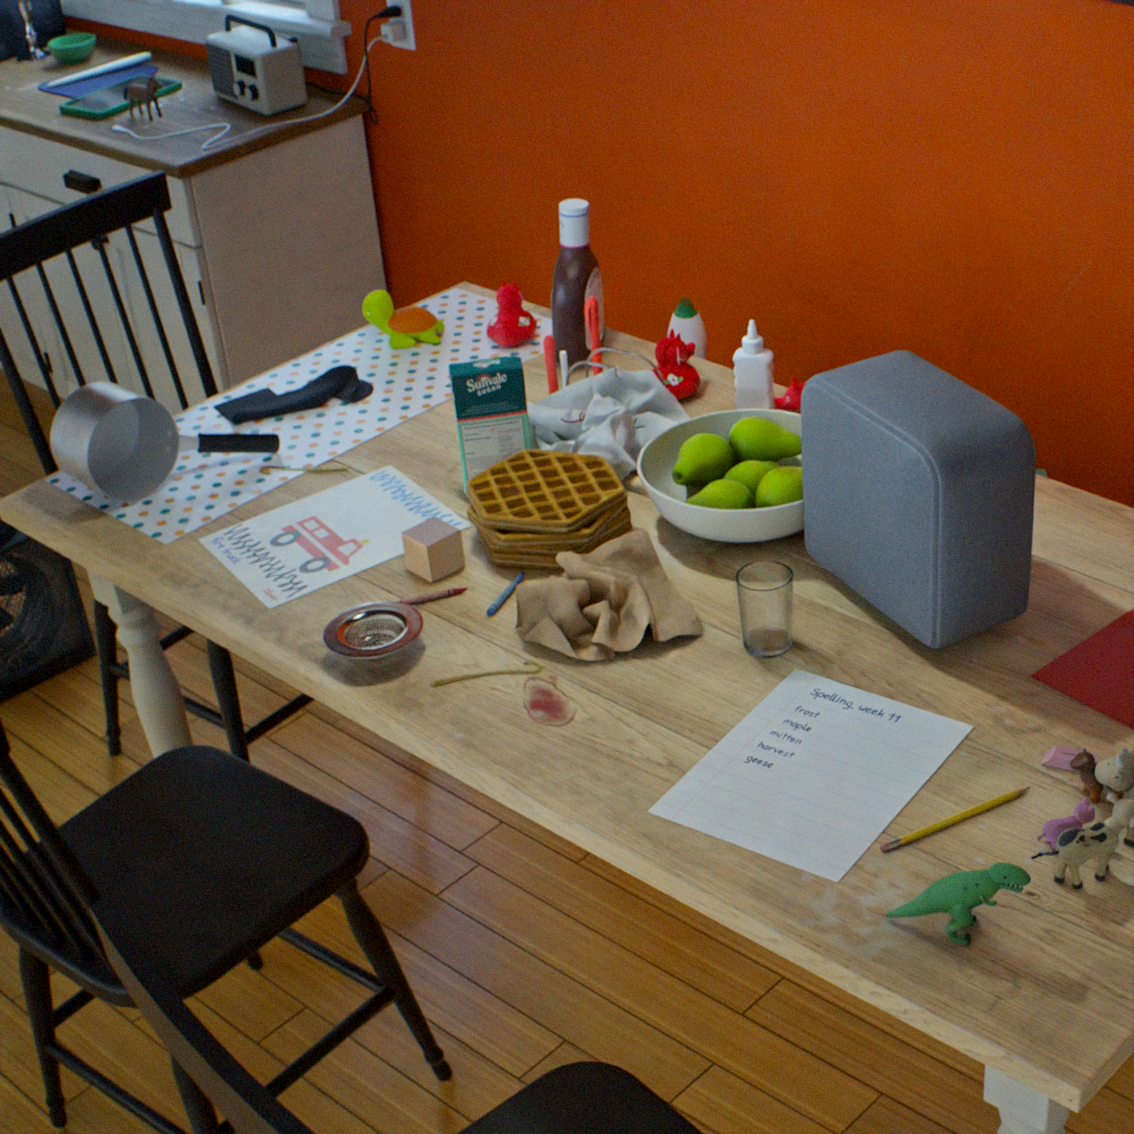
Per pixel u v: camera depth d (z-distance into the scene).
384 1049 2.558
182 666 3.300
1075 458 2.940
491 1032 2.591
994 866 1.619
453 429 2.436
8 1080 2.479
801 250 3.054
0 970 2.654
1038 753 1.887
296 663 1.995
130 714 3.179
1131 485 2.900
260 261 3.469
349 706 1.949
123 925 1.402
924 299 2.953
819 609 2.091
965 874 1.632
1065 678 1.985
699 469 2.206
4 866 1.960
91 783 3.020
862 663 2.008
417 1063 2.539
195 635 3.382
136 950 1.380
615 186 3.235
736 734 1.902
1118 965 1.643
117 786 2.306
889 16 2.699
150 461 2.327
